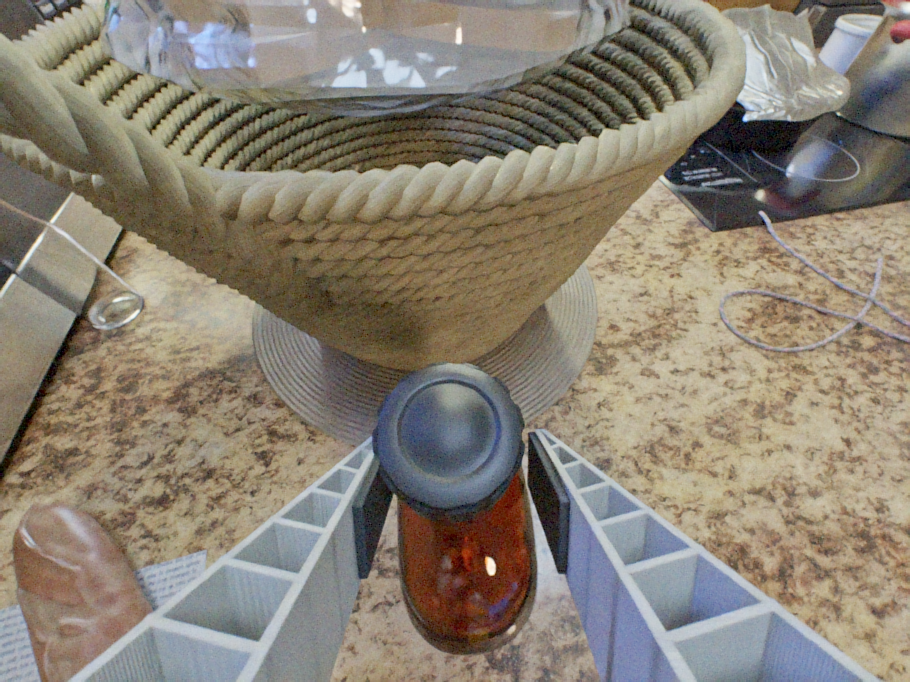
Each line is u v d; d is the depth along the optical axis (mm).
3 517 245
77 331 341
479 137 362
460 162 88
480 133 359
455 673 198
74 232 348
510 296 168
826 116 603
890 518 243
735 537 237
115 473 263
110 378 310
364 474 75
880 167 506
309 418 285
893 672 196
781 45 488
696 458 268
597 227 149
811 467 263
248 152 286
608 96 254
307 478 261
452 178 85
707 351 325
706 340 332
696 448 273
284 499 252
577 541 62
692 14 182
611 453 271
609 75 251
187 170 80
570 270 193
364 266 118
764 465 265
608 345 329
